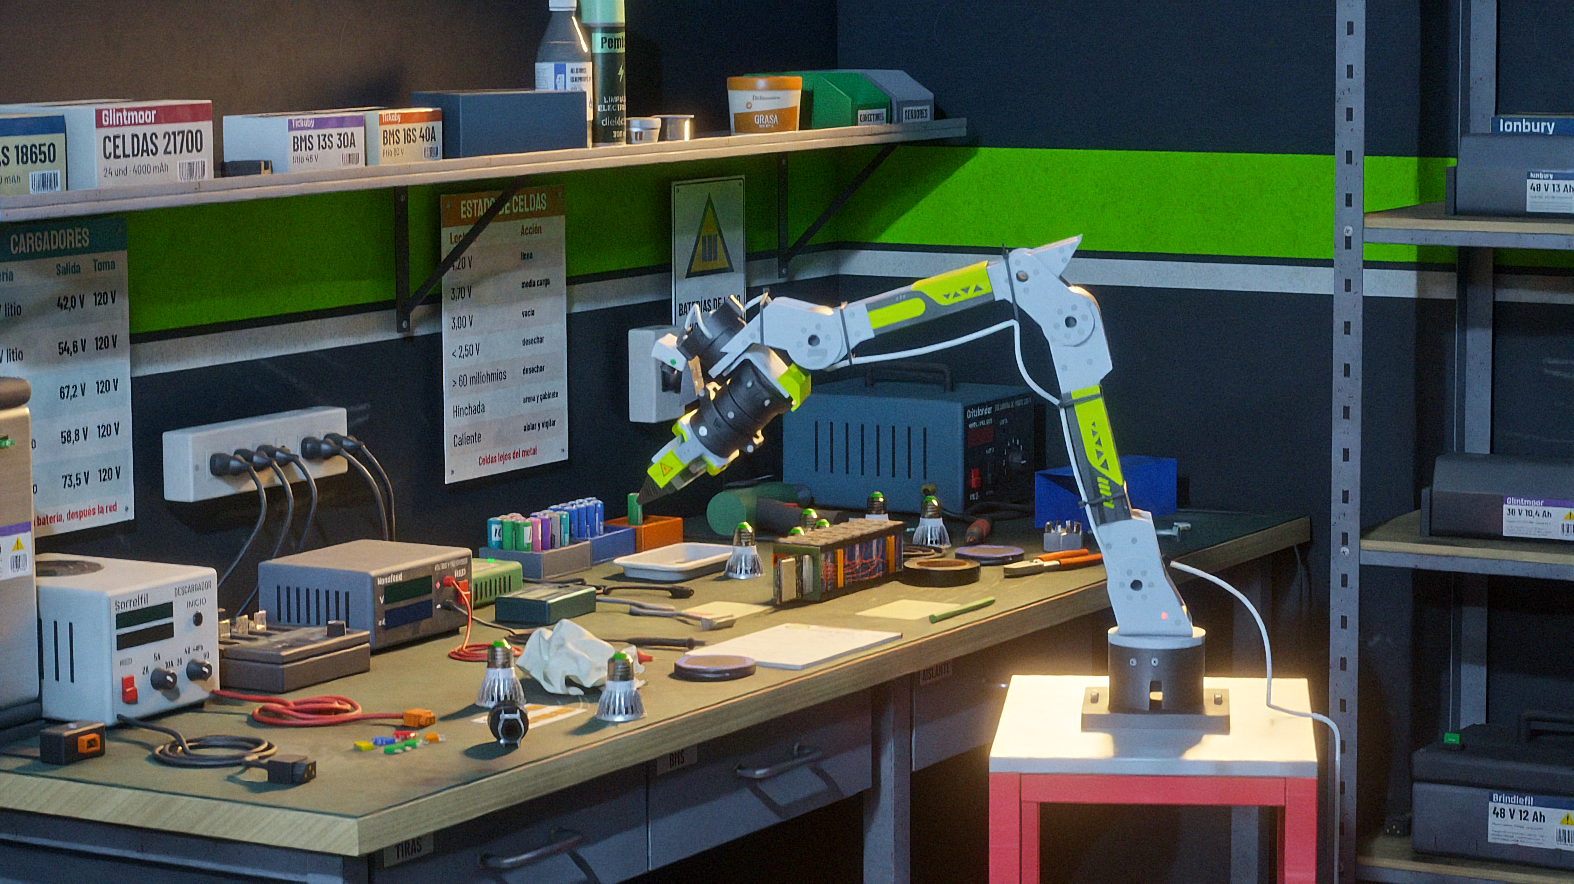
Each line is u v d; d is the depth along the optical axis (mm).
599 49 4639
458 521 4695
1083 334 3743
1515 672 5019
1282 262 5120
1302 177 5093
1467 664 5028
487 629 4266
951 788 5458
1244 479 5181
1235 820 5144
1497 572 4534
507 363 4726
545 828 3661
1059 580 4579
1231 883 5157
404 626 4141
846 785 4159
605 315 4949
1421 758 4639
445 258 4496
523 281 4746
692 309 3819
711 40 5133
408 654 4115
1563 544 4566
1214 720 3739
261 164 4086
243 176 3888
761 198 5266
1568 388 4941
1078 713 3831
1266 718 3799
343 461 4389
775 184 5296
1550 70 4908
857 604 4418
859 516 5115
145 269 4165
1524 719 4683
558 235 4806
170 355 4210
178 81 4196
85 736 3569
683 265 5061
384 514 4314
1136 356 5242
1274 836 5216
